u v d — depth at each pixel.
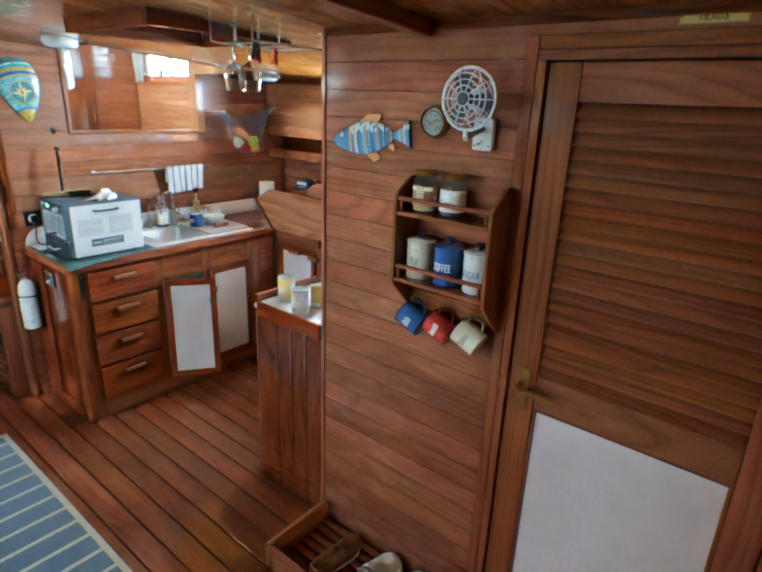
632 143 1.311
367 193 1.868
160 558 2.207
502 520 1.821
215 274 3.505
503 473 1.773
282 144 4.395
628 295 1.405
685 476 1.412
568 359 1.542
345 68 1.804
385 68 1.703
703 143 1.225
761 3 1.083
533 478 1.715
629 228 1.364
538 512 1.733
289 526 2.238
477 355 1.729
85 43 2.769
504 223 1.505
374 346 2.017
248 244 3.680
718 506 1.376
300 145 4.273
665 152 1.263
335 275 2.064
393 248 1.683
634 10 1.226
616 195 1.370
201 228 3.584
